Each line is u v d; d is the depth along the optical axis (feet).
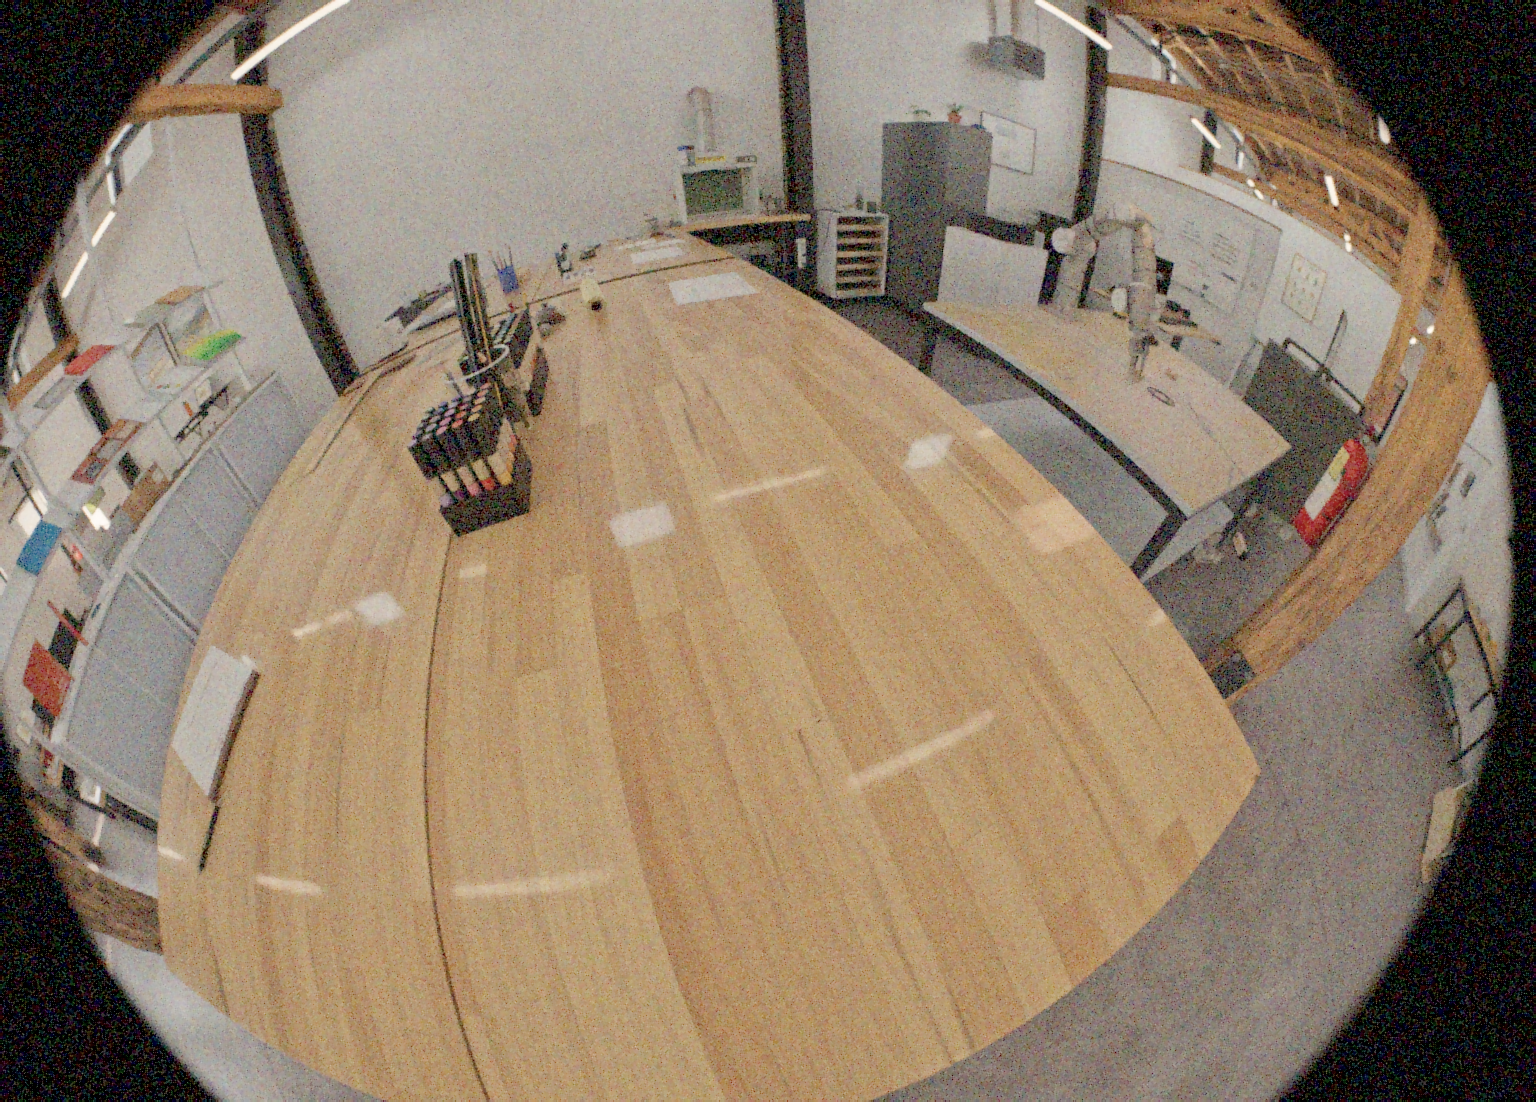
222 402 6.846
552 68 5.540
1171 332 5.918
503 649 1.229
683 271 4.147
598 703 1.107
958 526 1.444
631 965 0.658
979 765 0.917
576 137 7.333
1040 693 1.015
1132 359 3.613
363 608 1.362
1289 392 3.766
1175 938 1.741
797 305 3.047
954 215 8.083
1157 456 2.724
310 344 7.834
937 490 1.570
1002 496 1.532
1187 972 1.367
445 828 0.848
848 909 0.734
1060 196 11.195
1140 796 0.754
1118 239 10.753
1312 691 2.753
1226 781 0.675
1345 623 3.100
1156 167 9.539
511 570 1.445
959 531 1.428
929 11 5.370
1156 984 1.470
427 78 4.264
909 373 2.210
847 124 8.686
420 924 0.649
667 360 2.474
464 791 0.925
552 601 1.344
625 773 0.978
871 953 0.656
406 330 4.734
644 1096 0.413
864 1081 0.429
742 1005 0.594
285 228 4.933
